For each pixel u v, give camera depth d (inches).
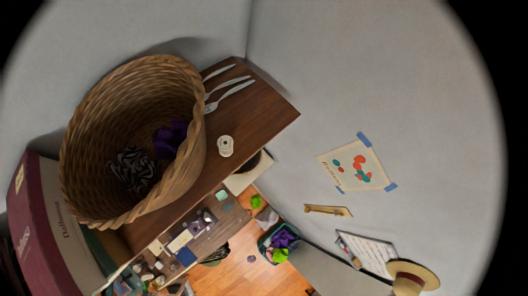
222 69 14.15
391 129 8.64
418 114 5.73
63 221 5.09
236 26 11.30
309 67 11.54
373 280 24.61
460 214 3.97
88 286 4.16
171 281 43.13
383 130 9.43
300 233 72.74
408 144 7.75
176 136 11.29
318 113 15.09
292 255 68.32
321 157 20.04
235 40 13.21
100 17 3.11
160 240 46.16
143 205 5.27
